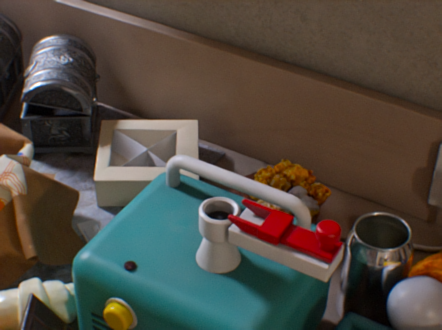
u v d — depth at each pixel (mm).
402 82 929
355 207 1004
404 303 759
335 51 953
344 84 956
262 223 685
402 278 804
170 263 738
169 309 706
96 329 771
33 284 815
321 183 1038
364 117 953
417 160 947
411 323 758
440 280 832
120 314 721
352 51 941
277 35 982
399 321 765
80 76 1032
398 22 893
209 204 721
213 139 1091
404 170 963
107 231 769
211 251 724
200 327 695
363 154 981
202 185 826
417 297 757
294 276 733
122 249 750
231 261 731
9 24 1144
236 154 1080
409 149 945
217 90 1044
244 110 1038
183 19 1040
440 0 854
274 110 1014
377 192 1000
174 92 1082
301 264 674
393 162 965
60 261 900
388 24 900
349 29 928
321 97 969
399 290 767
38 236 882
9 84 1144
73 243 929
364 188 1007
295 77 973
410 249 797
